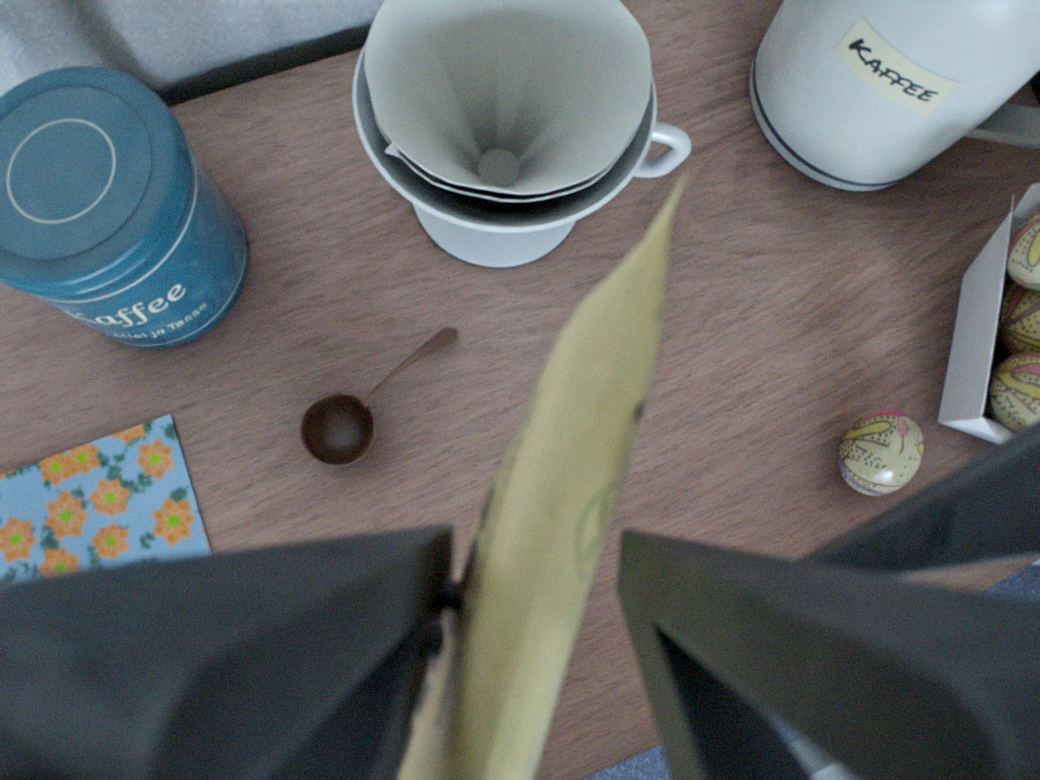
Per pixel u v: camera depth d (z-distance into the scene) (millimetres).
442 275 430
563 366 91
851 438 397
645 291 89
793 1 391
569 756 384
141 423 400
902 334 446
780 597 57
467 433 413
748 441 425
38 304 408
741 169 459
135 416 401
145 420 401
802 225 455
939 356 445
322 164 438
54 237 296
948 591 57
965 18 302
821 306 445
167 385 405
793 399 432
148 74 432
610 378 89
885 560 83
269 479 400
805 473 424
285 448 404
